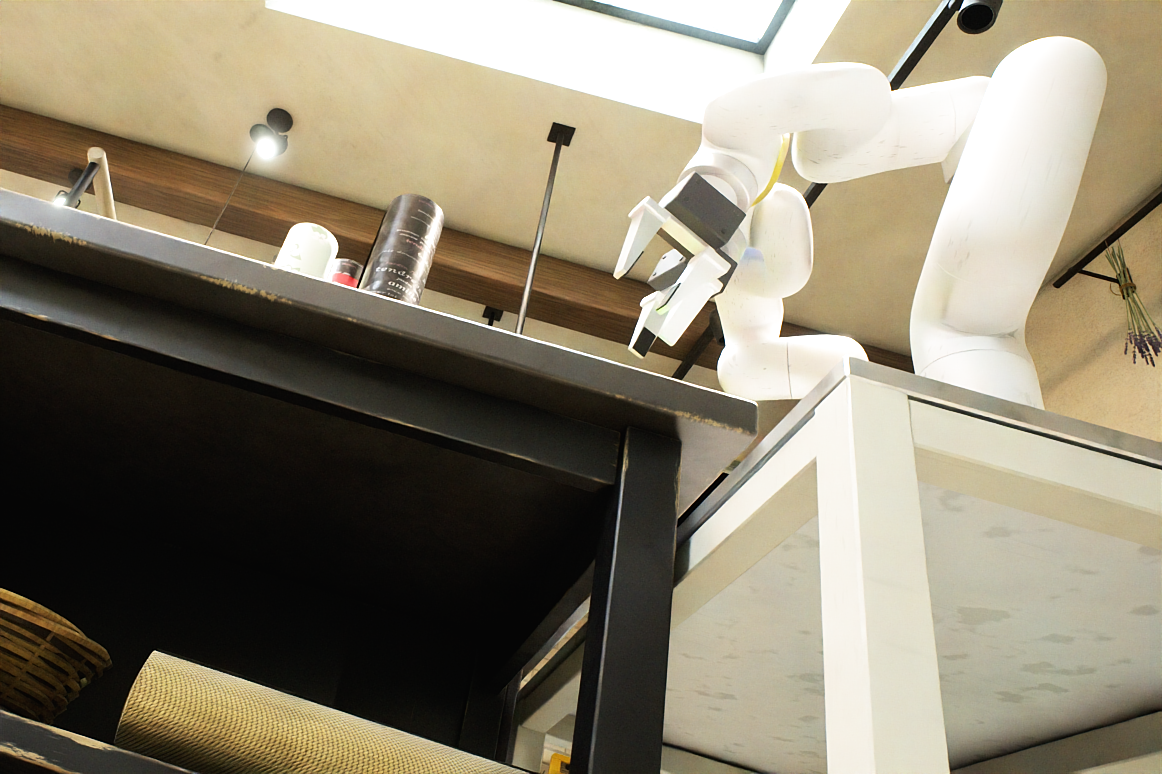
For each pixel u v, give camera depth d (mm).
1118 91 2453
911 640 394
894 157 886
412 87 3059
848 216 3007
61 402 906
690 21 3128
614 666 573
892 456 450
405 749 573
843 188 2926
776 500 531
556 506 810
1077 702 696
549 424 688
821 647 737
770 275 1032
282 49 3076
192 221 3620
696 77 3012
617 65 2999
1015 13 2365
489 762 589
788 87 862
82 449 984
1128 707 681
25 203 699
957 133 865
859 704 381
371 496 891
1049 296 2973
